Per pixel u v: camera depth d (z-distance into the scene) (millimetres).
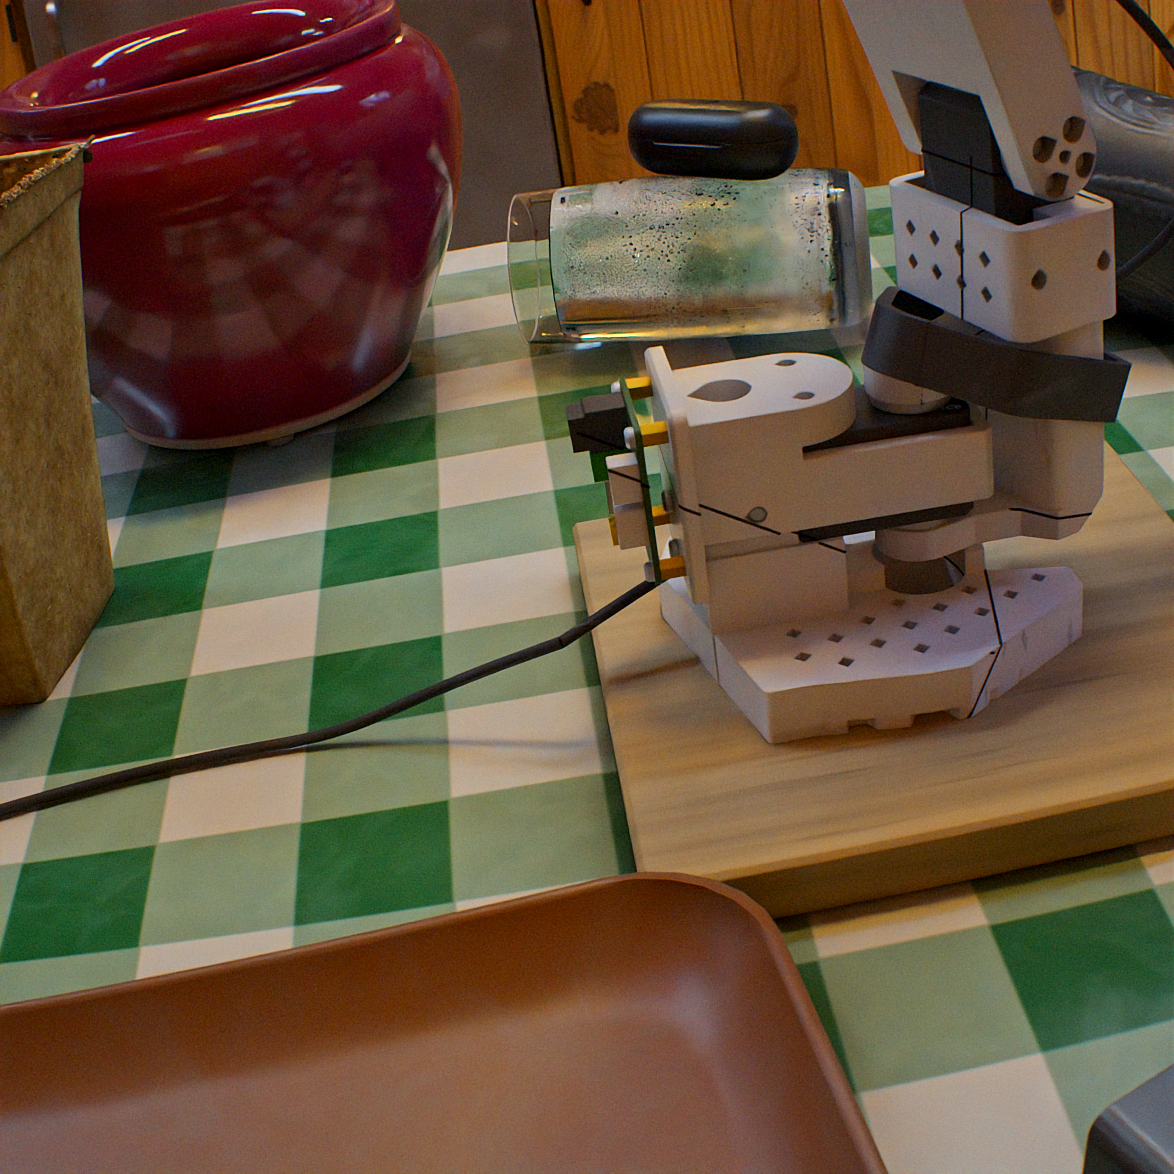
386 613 501
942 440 382
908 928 352
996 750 374
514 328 691
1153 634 404
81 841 421
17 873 412
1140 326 611
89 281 550
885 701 383
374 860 399
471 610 496
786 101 1901
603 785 413
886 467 384
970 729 383
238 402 598
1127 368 389
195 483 604
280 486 590
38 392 465
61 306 479
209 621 513
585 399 396
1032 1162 290
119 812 430
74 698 484
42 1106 329
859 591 413
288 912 386
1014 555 447
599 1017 338
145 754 453
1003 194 363
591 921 347
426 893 386
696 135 603
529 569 512
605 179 1931
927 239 386
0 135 573
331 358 599
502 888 384
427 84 580
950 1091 310
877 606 407
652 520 385
